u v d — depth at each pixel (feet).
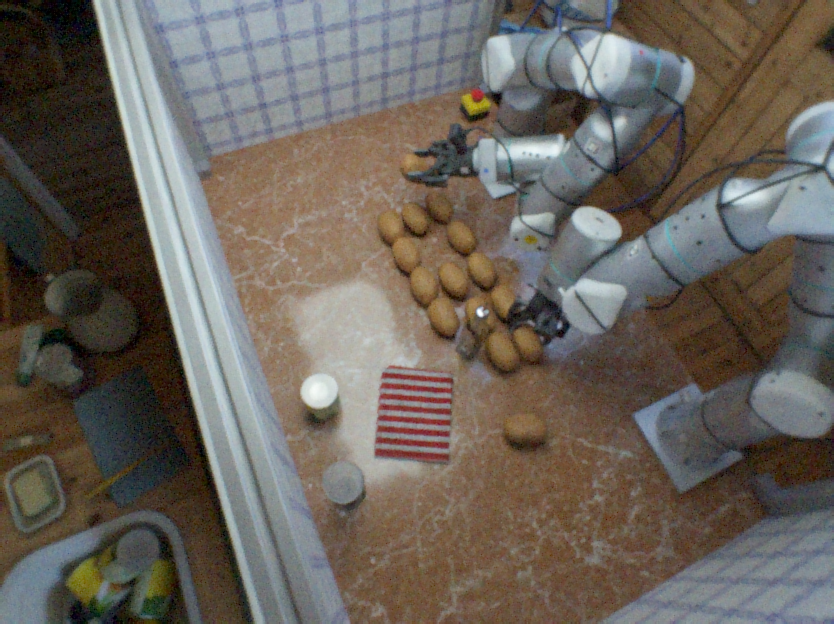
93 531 3.080
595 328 2.868
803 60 5.201
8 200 5.147
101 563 3.076
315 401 3.436
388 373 3.869
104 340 3.399
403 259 4.187
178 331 1.505
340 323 4.076
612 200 8.270
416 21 4.514
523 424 3.578
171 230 1.674
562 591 3.272
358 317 4.111
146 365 3.617
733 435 3.104
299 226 4.491
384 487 3.512
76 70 8.945
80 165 7.930
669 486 3.631
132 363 3.617
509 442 3.713
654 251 2.487
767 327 6.766
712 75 6.224
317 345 3.975
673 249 2.402
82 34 9.405
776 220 2.042
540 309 3.631
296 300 4.147
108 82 8.845
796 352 2.683
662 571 3.361
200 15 3.677
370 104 5.114
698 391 3.950
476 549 3.362
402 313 4.153
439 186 3.946
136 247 7.288
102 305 3.243
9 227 4.955
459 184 4.834
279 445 3.037
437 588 3.239
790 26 5.188
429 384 3.852
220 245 4.288
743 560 2.965
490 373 3.957
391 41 4.584
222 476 1.325
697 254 2.331
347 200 4.660
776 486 3.557
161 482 3.256
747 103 5.944
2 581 2.926
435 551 3.341
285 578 1.247
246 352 3.159
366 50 4.553
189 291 1.583
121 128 8.348
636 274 2.588
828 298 2.362
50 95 8.620
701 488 3.637
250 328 4.006
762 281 6.630
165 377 3.585
